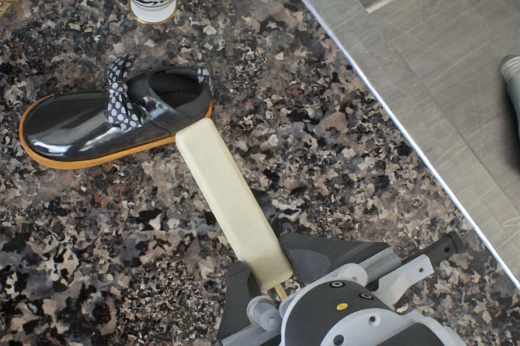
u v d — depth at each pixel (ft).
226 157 2.635
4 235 3.254
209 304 3.213
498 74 4.112
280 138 3.387
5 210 3.279
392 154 3.385
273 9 3.526
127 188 3.316
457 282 3.264
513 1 4.213
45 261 3.234
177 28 3.491
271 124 3.400
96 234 3.267
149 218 3.289
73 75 3.426
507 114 4.061
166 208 3.301
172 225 3.285
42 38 3.462
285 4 3.533
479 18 4.184
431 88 4.082
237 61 3.463
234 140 3.379
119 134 3.244
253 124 3.398
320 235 3.293
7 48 3.447
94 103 3.229
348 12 3.524
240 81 3.442
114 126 3.229
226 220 2.613
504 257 3.280
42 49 3.450
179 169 3.342
